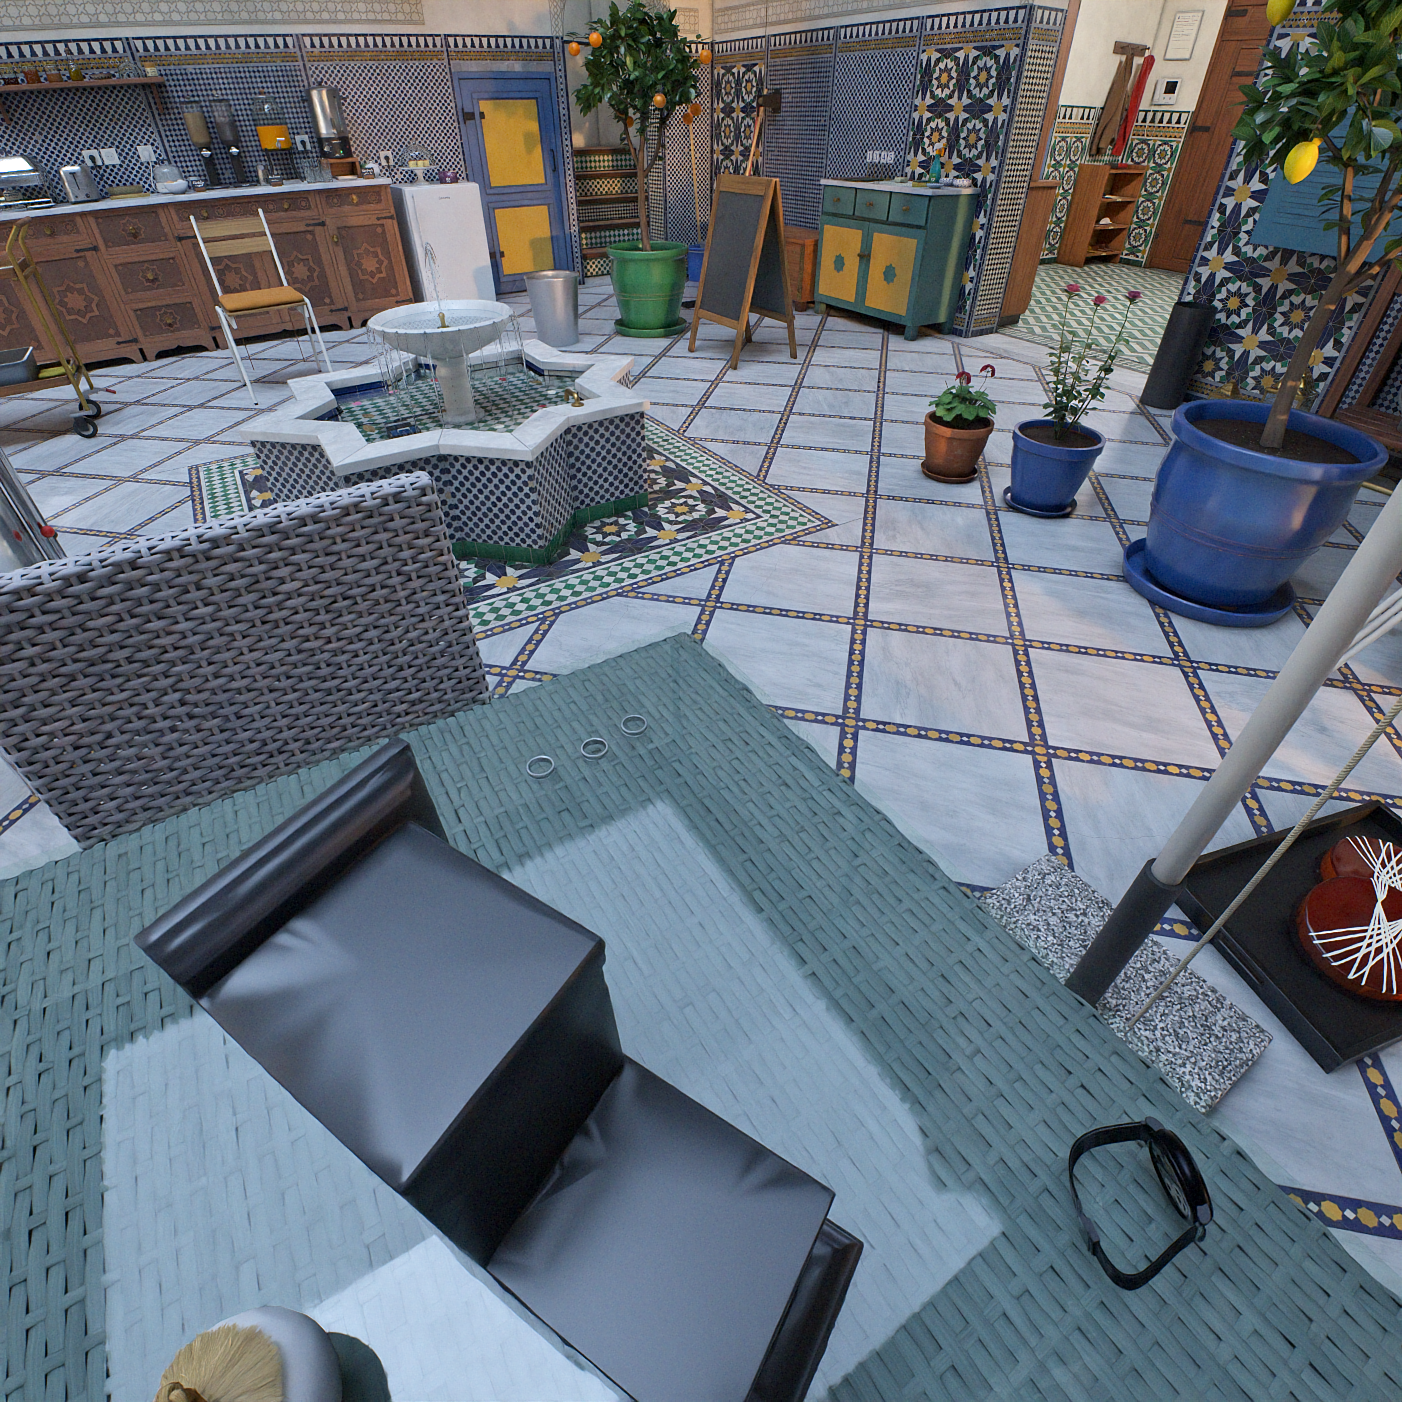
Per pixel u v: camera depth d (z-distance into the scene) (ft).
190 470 9.984
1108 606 7.053
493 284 17.443
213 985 0.724
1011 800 5.090
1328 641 2.161
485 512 7.476
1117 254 23.653
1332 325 9.983
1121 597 7.183
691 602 7.136
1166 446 10.454
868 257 15.168
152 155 14.127
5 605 1.946
